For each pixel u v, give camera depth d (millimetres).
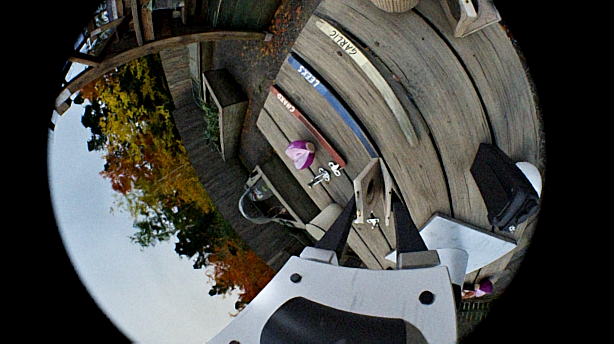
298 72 234
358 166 252
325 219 312
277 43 1026
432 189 147
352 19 112
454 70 60
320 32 155
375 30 104
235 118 2108
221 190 3264
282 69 254
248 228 3205
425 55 80
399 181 196
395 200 102
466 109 69
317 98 240
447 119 97
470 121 69
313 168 357
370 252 363
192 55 1917
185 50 1840
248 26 796
